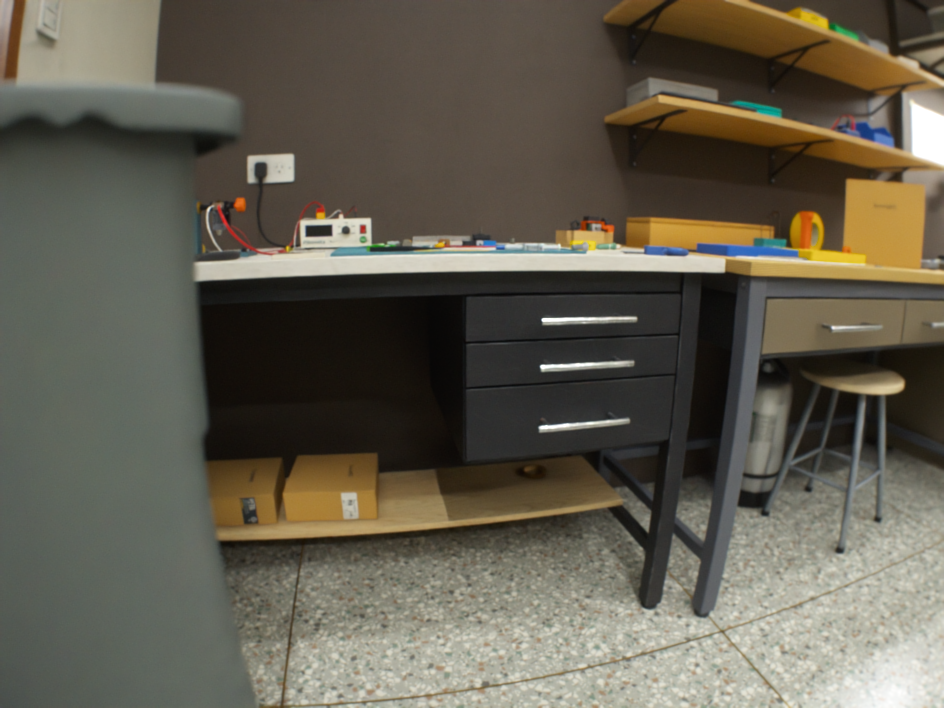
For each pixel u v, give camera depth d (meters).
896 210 1.090
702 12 1.205
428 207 1.366
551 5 1.312
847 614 0.986
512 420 0.911
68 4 0.667
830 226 1.672
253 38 1.168
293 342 1.361
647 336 0.940
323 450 1.441
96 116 0.209
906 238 1.086
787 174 1.587
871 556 1.184
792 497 1.549
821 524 1.374
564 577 1.227
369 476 1.220
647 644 0.984
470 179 1.374
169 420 0.273
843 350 1.000
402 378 1.448
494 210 1.406
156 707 0.270
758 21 1.203
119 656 0.250
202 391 0.300
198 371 0.293
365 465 1.277
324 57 1.221
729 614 1.050
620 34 1.371
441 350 1.145
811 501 1.512
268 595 1.116
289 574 1.203
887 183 1.092
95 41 0.796
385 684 0.885
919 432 1.604
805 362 1.402
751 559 1.247
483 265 0.813
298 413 1.403
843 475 1.668
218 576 0.316
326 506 1.143
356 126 1.280
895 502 1.441
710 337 1.080
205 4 1.115
